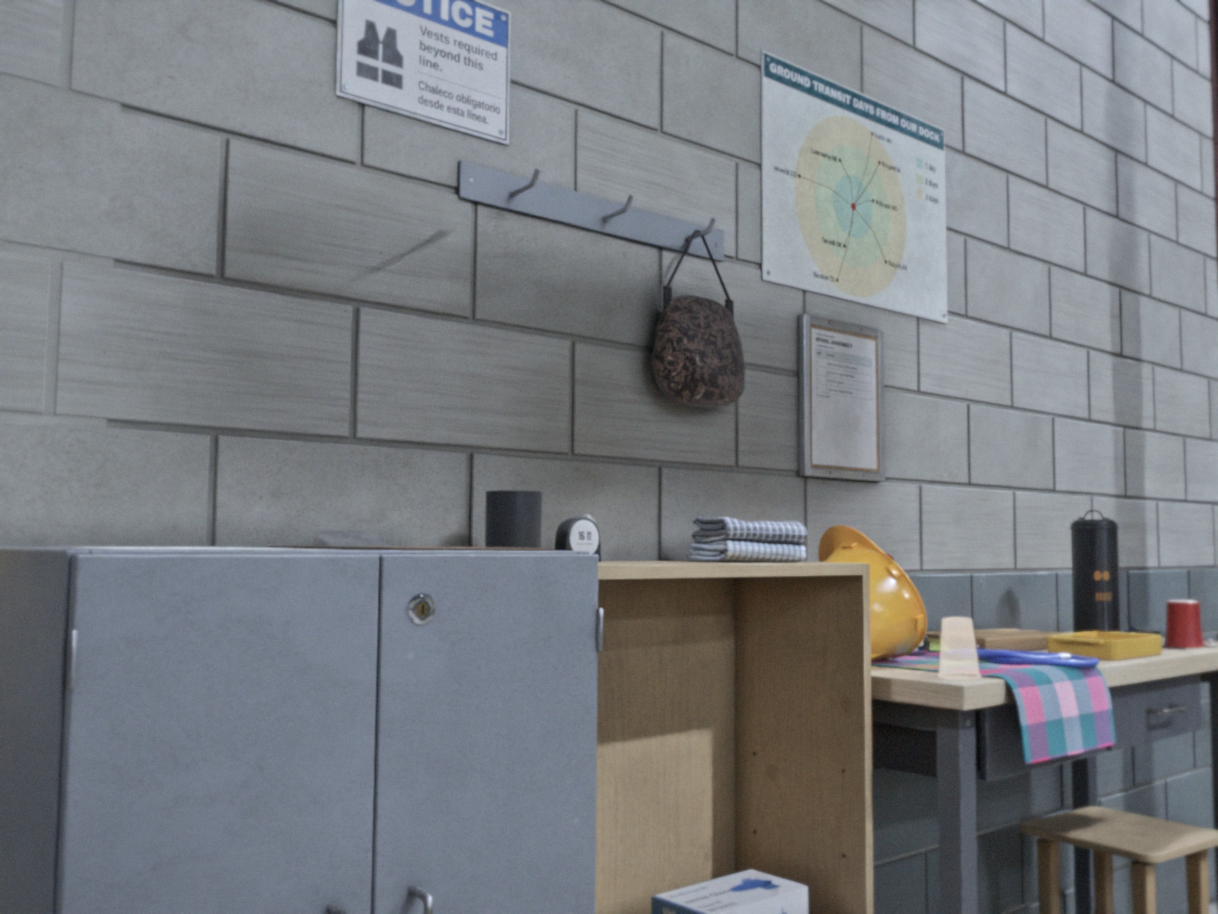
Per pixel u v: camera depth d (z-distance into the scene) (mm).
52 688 994
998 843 2673
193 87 1498
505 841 1246
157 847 1003
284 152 1581
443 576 1212
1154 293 3400
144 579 1008
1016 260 2877
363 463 1633
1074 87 3135
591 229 1936
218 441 1495
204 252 1496
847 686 1900
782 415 2245
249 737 1063
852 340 2387
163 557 1020
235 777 1052
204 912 1027
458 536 1732
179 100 1485
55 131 1383
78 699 967
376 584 1159
